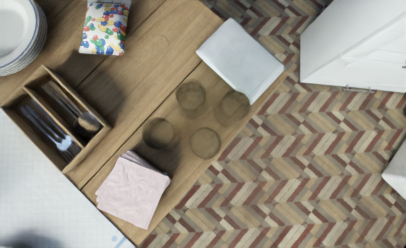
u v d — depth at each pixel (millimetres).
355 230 1173
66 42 518
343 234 1170
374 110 1275
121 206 437
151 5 535
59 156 474
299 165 1222
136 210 436
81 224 456
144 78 507
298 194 1198
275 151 1231
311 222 1177
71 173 473
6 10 493
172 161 480
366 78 1144
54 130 482
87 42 483
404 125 1265
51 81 496
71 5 532
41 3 532
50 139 479
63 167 451
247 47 498
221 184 1200
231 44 495
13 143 478
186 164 480
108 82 505
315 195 1198
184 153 483
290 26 1347
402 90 1257
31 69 506
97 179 472
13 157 474
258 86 485
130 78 507
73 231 453
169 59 515
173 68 512
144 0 537
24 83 461
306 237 1165
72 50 515
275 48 1324
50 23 524
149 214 435
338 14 962
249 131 1246
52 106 490
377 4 732
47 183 467
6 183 465
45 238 450
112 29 480
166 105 498
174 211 1176
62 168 444
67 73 506
